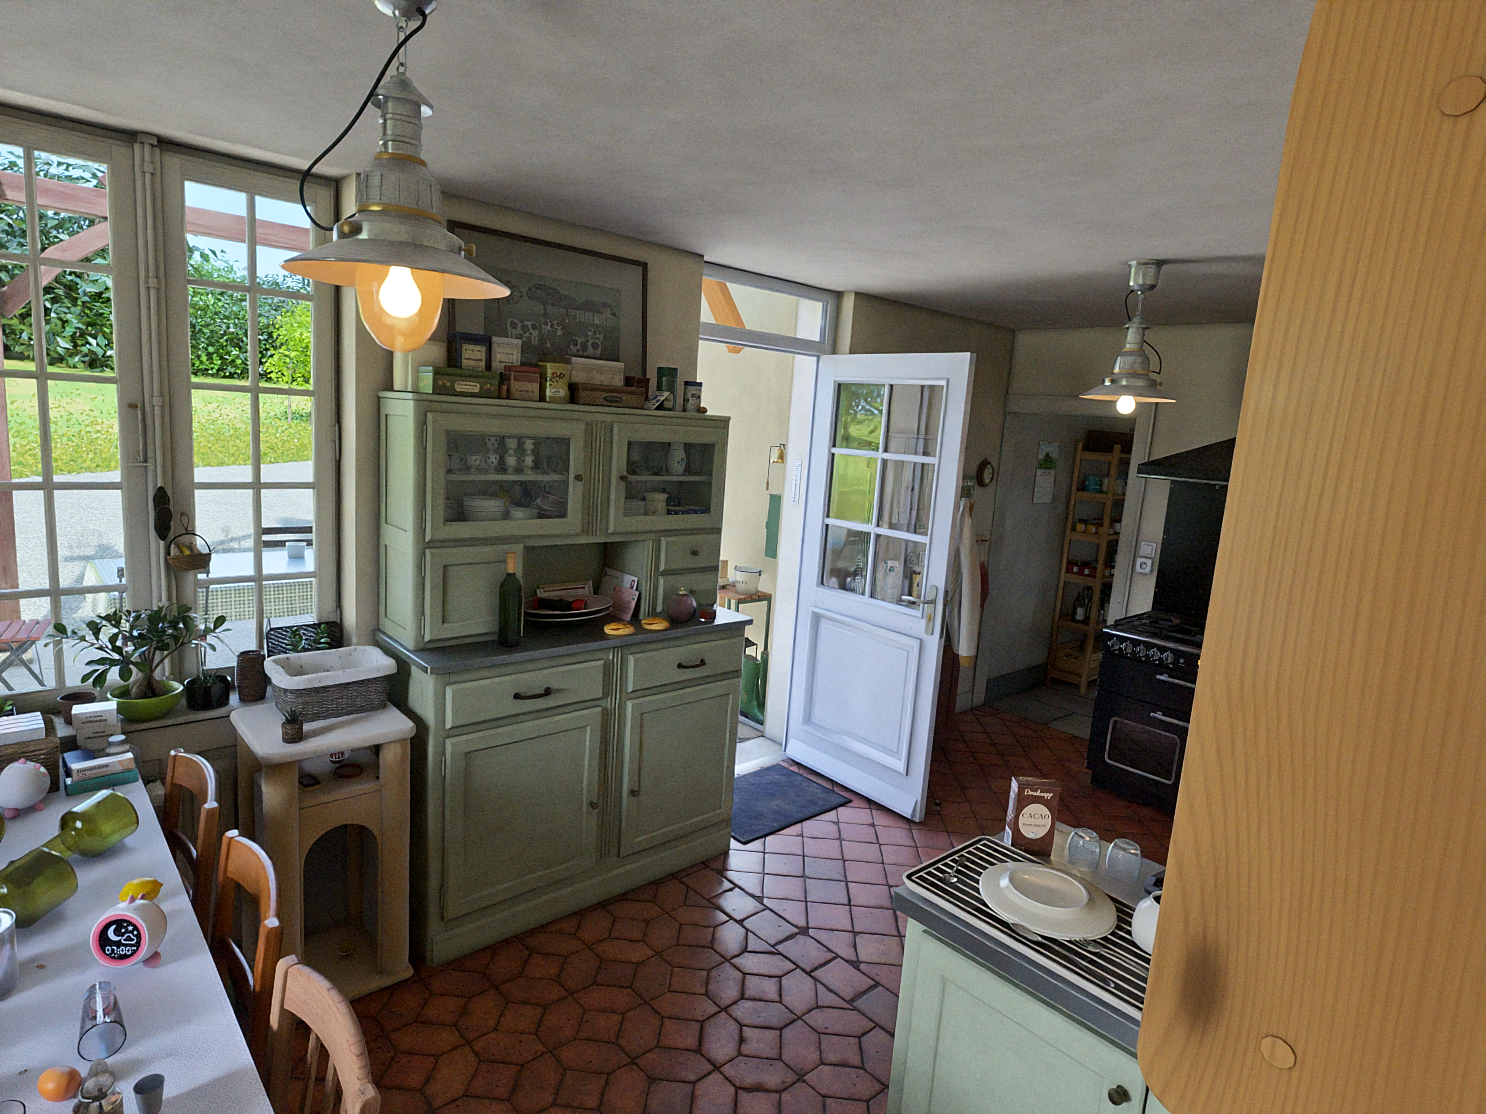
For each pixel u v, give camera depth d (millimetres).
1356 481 288
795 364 4447
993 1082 1574
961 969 1606
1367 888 292
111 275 2320
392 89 1211
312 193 2607
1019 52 1445
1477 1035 272
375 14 1472
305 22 1524
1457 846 273
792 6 1341
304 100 1938
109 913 1424
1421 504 275
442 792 2577
